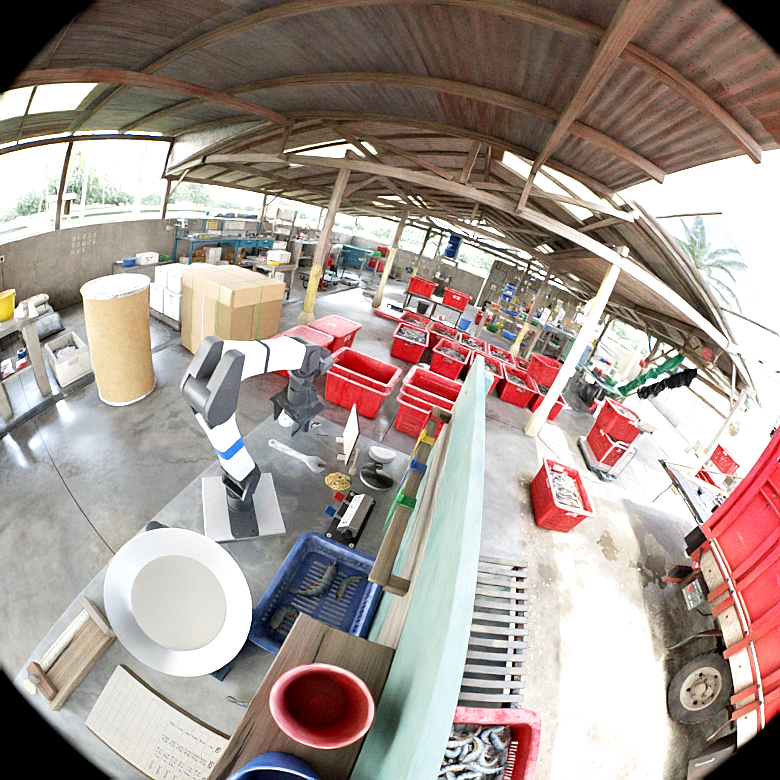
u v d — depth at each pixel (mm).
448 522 342
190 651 175
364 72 1111
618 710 519
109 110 803
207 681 226
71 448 963
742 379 2235
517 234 7891
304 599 474
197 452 1523
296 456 830
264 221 5470
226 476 568
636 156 979
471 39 617
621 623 1133
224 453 459
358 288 7036
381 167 2366
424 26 576
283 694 137
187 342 2387
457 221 4788
